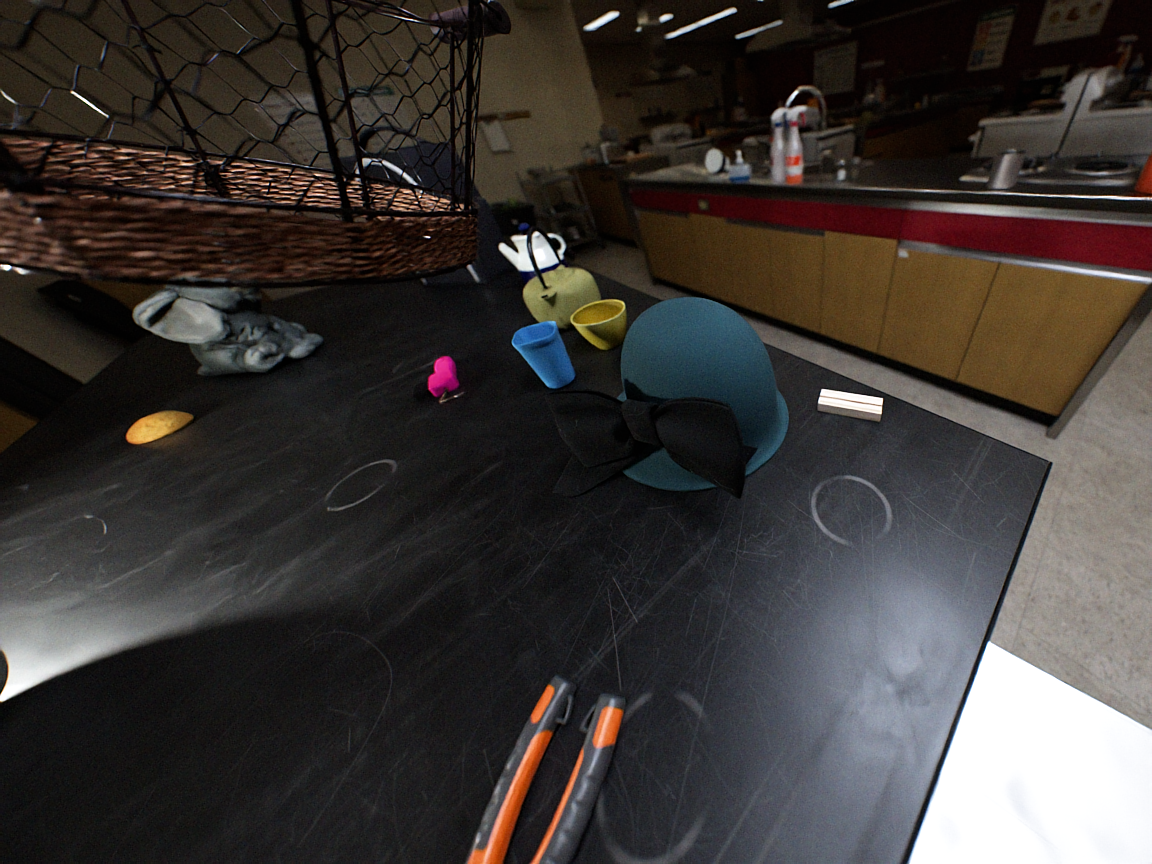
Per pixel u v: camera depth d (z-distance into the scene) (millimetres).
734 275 2351
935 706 230
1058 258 1129
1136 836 230
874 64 7810
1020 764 259
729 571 313
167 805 236
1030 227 1139
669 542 341
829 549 318
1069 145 2649
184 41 2526
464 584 332
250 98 2790
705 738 231
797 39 3855
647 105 8651
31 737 276
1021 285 1237
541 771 228
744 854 193
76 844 227
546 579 327
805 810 203
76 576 392
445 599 323
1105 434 1404
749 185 1842
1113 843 229
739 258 2227
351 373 701
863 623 271
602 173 3938
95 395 762
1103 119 2473
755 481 385
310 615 326
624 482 405
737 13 6716
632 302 817
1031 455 370
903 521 330
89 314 1754
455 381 609
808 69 8844
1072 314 1178
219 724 268
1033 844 232
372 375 684
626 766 225
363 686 277
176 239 173
